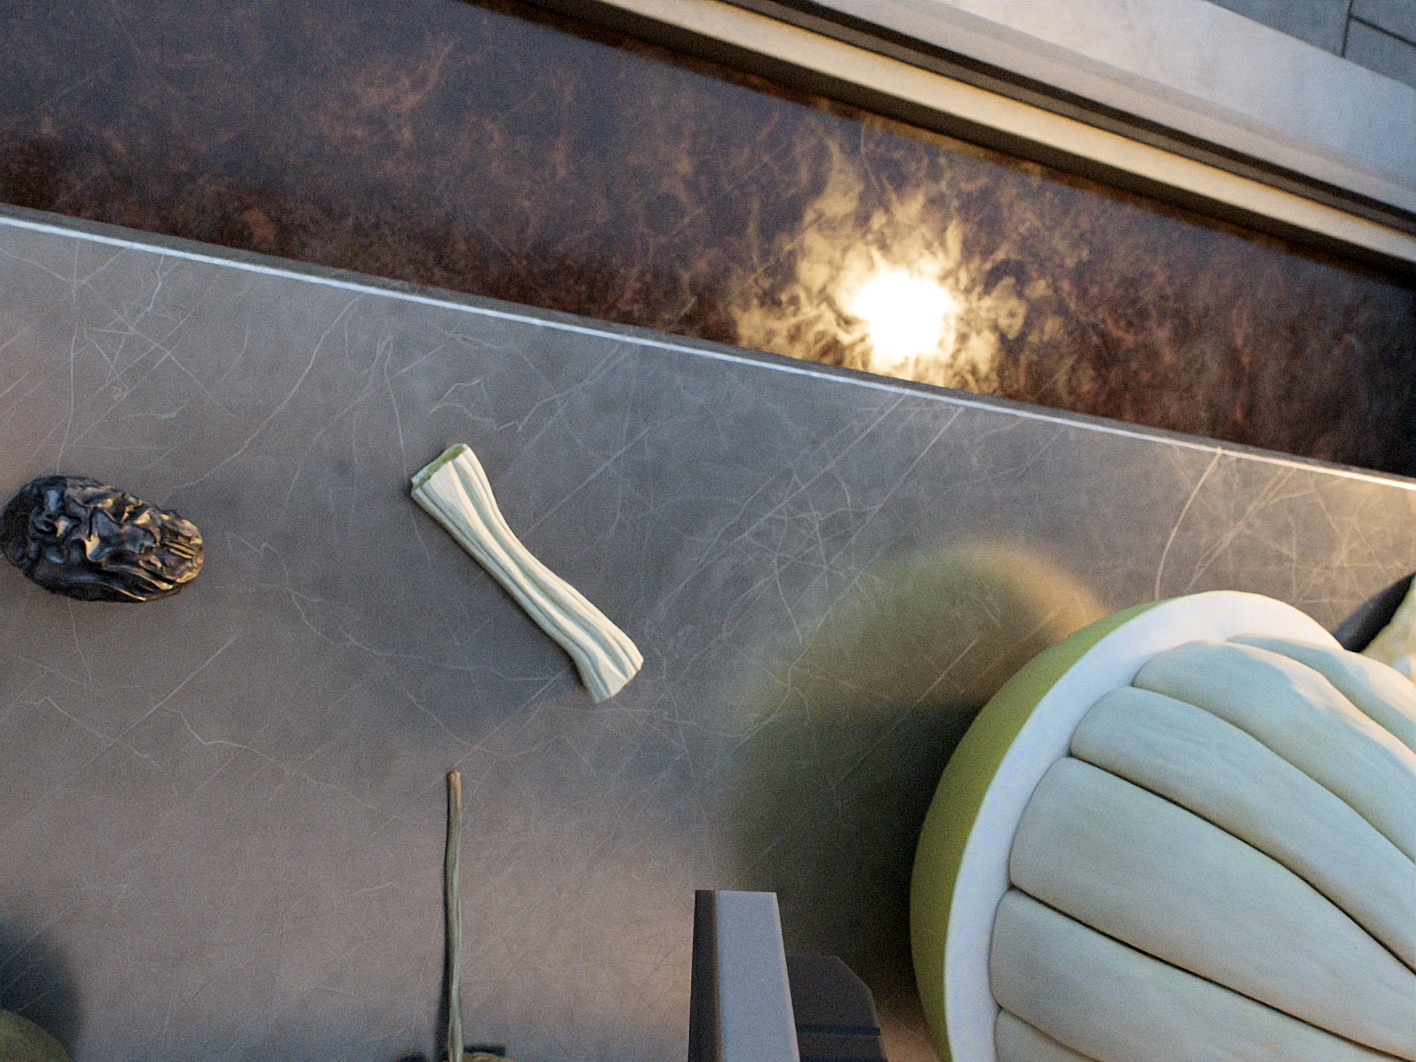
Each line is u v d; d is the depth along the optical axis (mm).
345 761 256
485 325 260
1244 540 369
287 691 250
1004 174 964
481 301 262
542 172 801
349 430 250
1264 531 372
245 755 247
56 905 235
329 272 248
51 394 226
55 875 234
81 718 233
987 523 325
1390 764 247
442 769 266
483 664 267
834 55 841
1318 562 384
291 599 248
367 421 251
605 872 285
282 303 242
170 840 242
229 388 239
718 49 825
